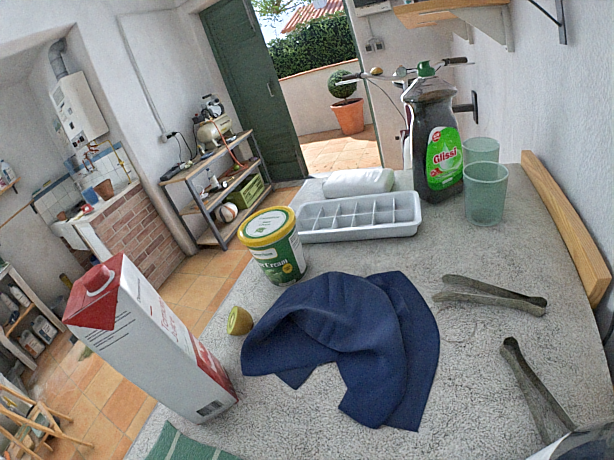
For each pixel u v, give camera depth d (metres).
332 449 0.236
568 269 0.299
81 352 1.741
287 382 0.316
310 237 0.527
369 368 0.294
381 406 0.252
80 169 2.319
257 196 2.857
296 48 4.533
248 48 2.418
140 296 0.219
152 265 2.150
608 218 0.250
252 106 2.827
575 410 0.167
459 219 0.468
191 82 2.404
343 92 3.629
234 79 2.682
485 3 0.435
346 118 3.834
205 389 0.272
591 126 0.268
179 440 0.271
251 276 0.513
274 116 2.825
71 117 1.584
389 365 0.274
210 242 2.381
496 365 0.249
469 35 0.935
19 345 1.719
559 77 0.334
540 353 0.235
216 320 0.442
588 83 0.247
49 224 2.247
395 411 0.250
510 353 0.238
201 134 2.335
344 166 3.096
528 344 0.250
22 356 1.576
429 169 0.482
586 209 0.313
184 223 2.331
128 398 1.310
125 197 1.932
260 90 2.681
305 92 4.267
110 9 1.486
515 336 0.266
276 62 4.755
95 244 1.908
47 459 0.922
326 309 0.371
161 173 2.158
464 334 0.296
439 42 1.706
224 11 2.200
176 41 2.168
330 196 0.659
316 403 0.285
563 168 0.391
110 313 0.190
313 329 0.337
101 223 1.743
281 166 3.178
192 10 2.088
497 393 0.224
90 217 1.652
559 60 0.315
